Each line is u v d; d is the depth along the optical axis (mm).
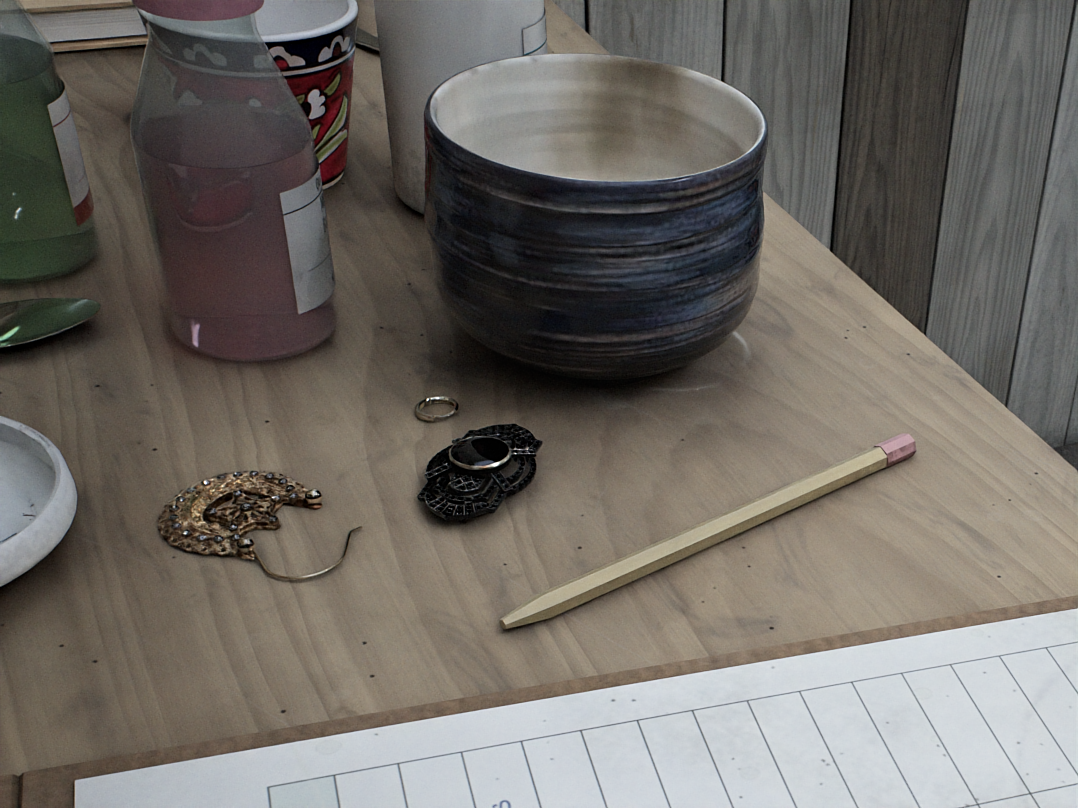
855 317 559
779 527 455
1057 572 450
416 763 363
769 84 1632
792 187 1716
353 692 386
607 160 535
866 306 566
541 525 446
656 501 460
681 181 449
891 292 1867
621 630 413
